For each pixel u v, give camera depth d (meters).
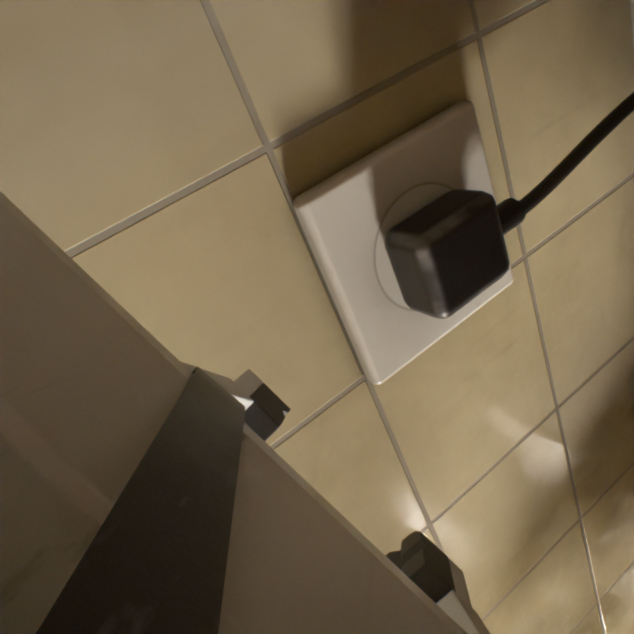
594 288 0.292
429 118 0.206
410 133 0.195
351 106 0.188
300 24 0.171
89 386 0.062
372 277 0.200
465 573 0.300
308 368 0.208
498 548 0.310
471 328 0.249
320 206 0.181
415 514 0.264
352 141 0.192
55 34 0.139
